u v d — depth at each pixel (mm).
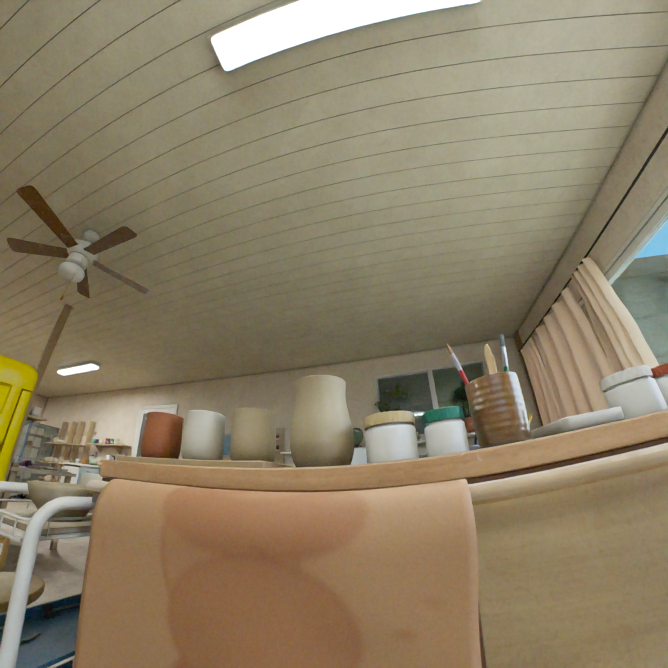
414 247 2168
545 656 196
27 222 1539
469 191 1684
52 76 878
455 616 183
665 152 1026
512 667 199
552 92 1082
